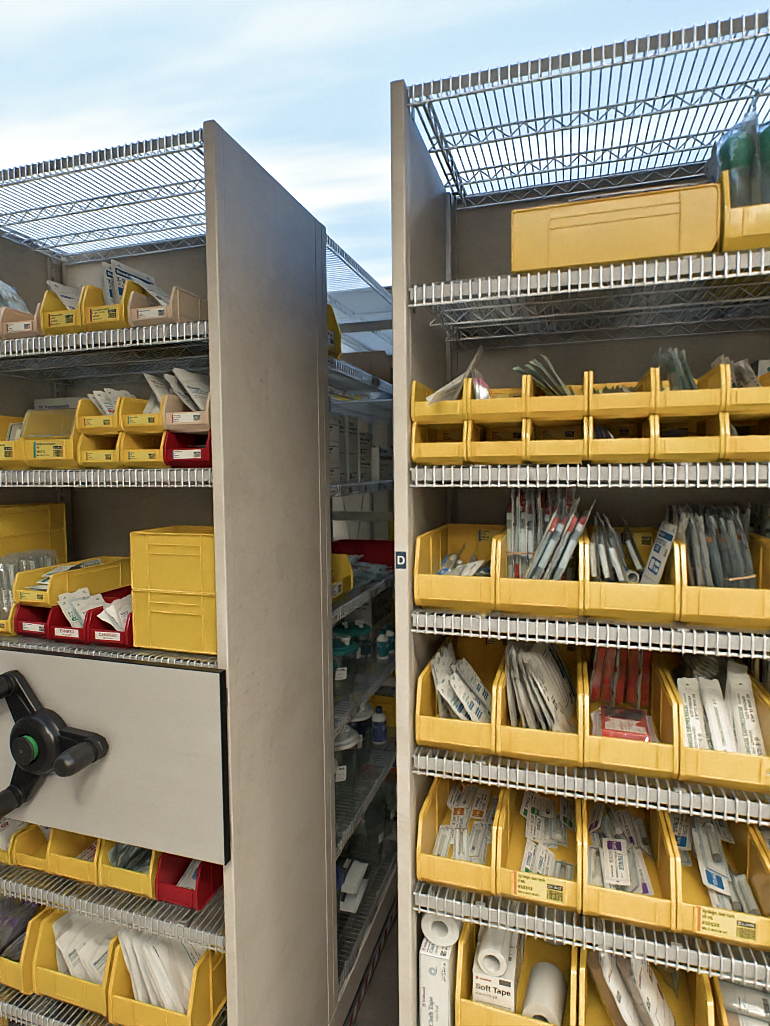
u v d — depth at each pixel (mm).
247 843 1220
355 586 2006
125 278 1257
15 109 1723
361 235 2688
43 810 1267
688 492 1296
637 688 1195
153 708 1165
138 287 1232
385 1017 1844
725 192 869
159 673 1156
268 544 1295
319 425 1550
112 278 1249
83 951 1394
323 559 1582
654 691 1145
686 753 926
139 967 1338
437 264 1291
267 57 1516
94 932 1445
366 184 2203
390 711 2566
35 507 1536
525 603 986
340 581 1796
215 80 1603
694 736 990
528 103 1720
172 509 1695
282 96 1676
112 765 1204
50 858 1357
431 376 1243
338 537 3508
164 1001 1300
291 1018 1421
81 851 1445
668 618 934
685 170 1254
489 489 1424
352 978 1820
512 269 959
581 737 968
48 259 1710
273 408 1313
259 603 1260
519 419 984
